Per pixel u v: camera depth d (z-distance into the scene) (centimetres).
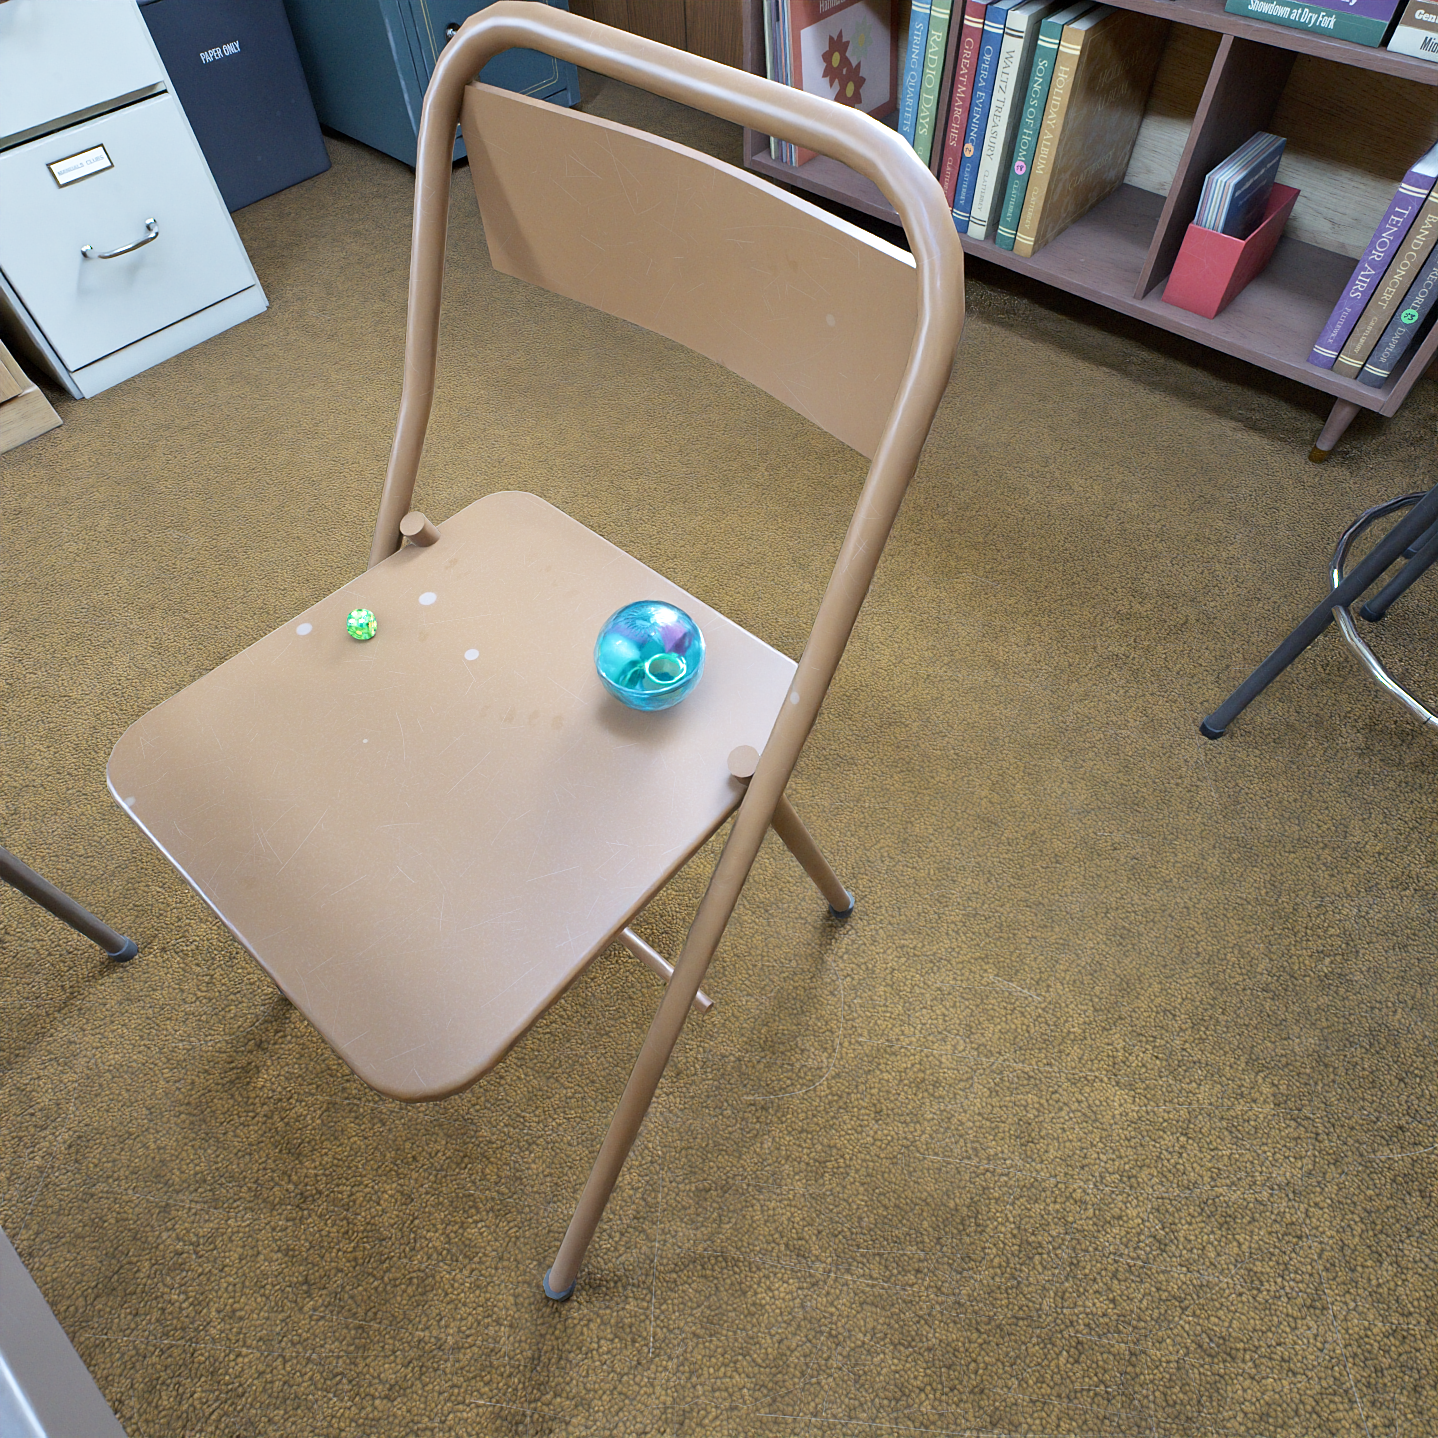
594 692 66.2
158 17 171.9
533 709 65.4
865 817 111.9
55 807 114.7
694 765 62.5
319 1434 78.5
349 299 179.7
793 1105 93.0
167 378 165.8
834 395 54.3
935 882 106.8
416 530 73.4
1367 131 142.7
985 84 143.0
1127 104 153.1
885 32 176.9
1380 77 137.9
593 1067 95.5
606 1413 79.0
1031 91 139.3
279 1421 79.1
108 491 148.5
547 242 63.2
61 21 133.8
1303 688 121.8
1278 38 116.4
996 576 134.4
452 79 57.4
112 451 154.3
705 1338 81.9
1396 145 141.5
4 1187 90.0
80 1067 96.4
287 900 57.3
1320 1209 86.9
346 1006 53.4
